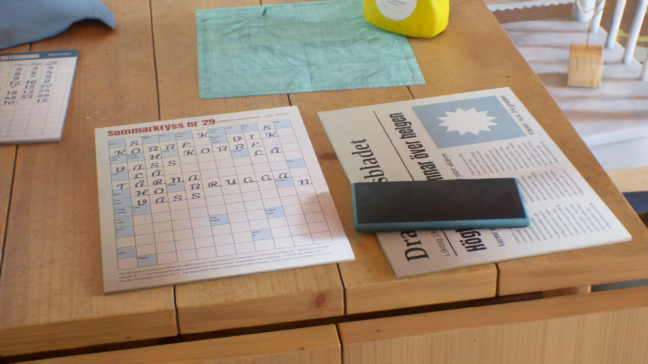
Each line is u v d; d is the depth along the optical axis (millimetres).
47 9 1346
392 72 1219
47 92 1190
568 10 3171
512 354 924
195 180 1038
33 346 883
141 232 969
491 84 1191
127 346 979
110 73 1235
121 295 900
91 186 1040
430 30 1279
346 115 1134
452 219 957
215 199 1010
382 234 956
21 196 1028
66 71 1231
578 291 1004
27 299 899
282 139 1098
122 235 966
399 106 1147
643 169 2459
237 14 1359
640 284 1274
